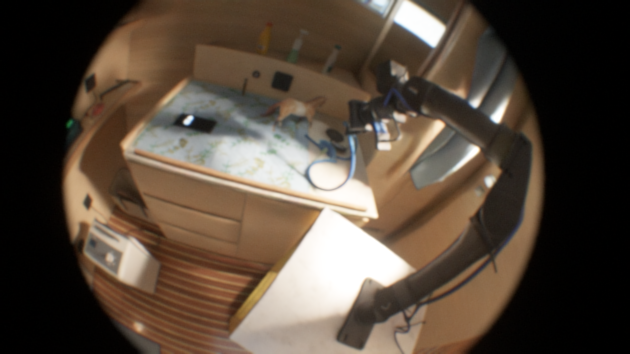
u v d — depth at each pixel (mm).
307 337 303
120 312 504
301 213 614
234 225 702
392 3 749
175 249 950
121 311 513
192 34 722
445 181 816
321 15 824
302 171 616
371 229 1247
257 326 291
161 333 582
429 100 252
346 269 436
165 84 857
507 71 246
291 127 747
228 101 723
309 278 394
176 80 871
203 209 626
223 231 753
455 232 737
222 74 758
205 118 601
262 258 997
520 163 108
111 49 432
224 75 762
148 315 614
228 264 1032
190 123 562
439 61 427
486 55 279
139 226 917
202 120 590
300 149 680
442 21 369
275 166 589
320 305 359
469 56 364
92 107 460
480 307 439
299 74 771
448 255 204
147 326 561
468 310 498
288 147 665
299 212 609
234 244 860
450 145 477
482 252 153
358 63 1101
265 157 598
